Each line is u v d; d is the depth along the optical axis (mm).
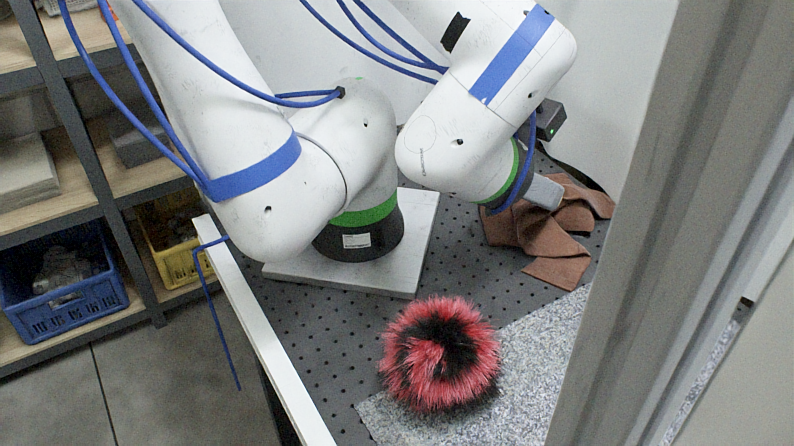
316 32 1028
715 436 190
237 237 699
